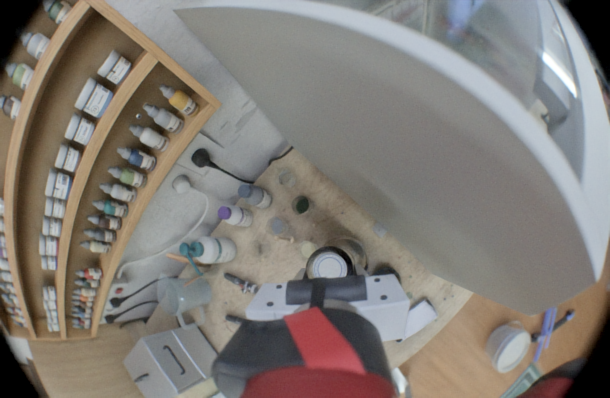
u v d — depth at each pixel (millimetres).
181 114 302
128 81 158
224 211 466
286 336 102
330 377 65
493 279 118
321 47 83
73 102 141
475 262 134
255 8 80
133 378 334
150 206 398
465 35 333
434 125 71
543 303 55
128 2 111
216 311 539
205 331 537
